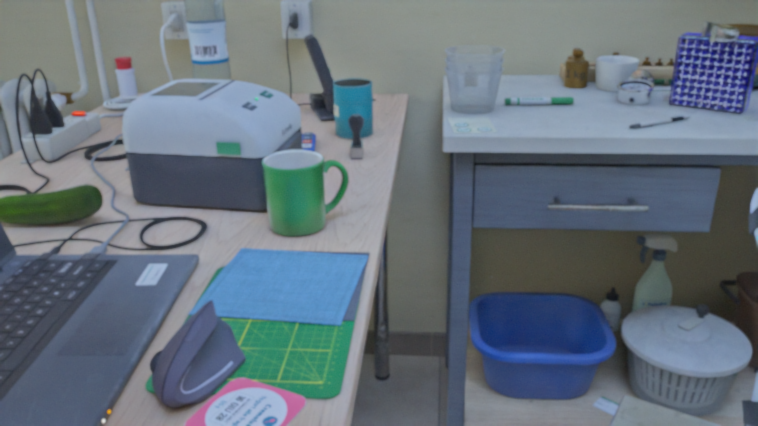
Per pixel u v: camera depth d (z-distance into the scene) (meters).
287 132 1.022
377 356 1.838
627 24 1.574
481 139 1.175
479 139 1.175
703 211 1.223
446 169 1.749
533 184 1.230
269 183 0.884
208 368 0.608
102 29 1.683
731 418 1.461
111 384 0.603
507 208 1.252
